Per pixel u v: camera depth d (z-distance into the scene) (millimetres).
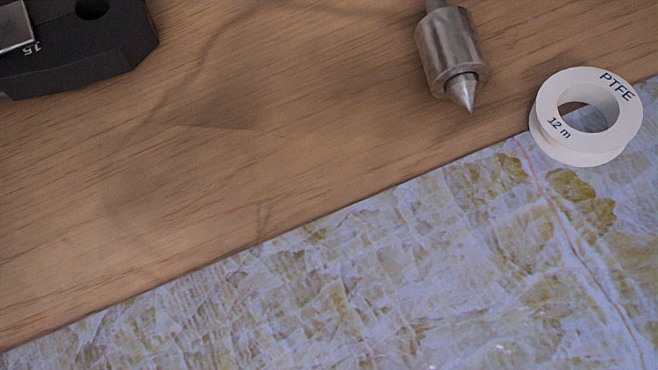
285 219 275
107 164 303
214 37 330
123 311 263
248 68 317
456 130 282
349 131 291
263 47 322
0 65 303
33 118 324
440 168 271
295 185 282
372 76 303
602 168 259
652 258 240
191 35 333
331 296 252
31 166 310
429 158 278
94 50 305
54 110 324
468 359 233
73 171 304
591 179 258
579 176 259
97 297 272
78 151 309
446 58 265
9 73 301
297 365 242
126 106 318
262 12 333
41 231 291
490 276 246
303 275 258
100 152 307
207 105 310
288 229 273
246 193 284
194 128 305
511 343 233
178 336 254
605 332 230
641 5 298
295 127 296
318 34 320
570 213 253
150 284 271
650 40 288
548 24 301
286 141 294
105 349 256
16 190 304
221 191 287
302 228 268
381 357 238
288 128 297
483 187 264
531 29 301
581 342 230
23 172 309
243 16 334
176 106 313
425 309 244
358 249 259
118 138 309
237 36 328
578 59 290
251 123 301
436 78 268
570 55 291
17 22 307
